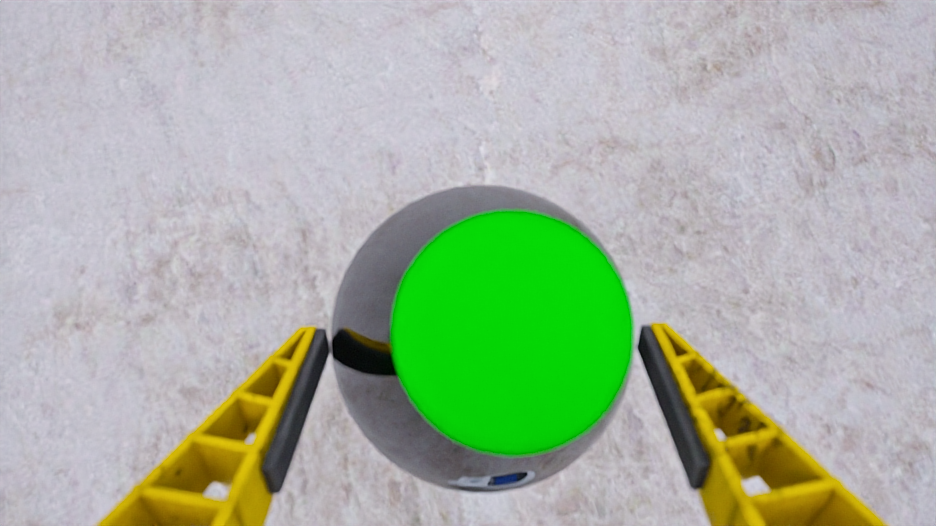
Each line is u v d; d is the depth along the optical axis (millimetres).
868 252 282
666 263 274
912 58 302
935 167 292
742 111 290
